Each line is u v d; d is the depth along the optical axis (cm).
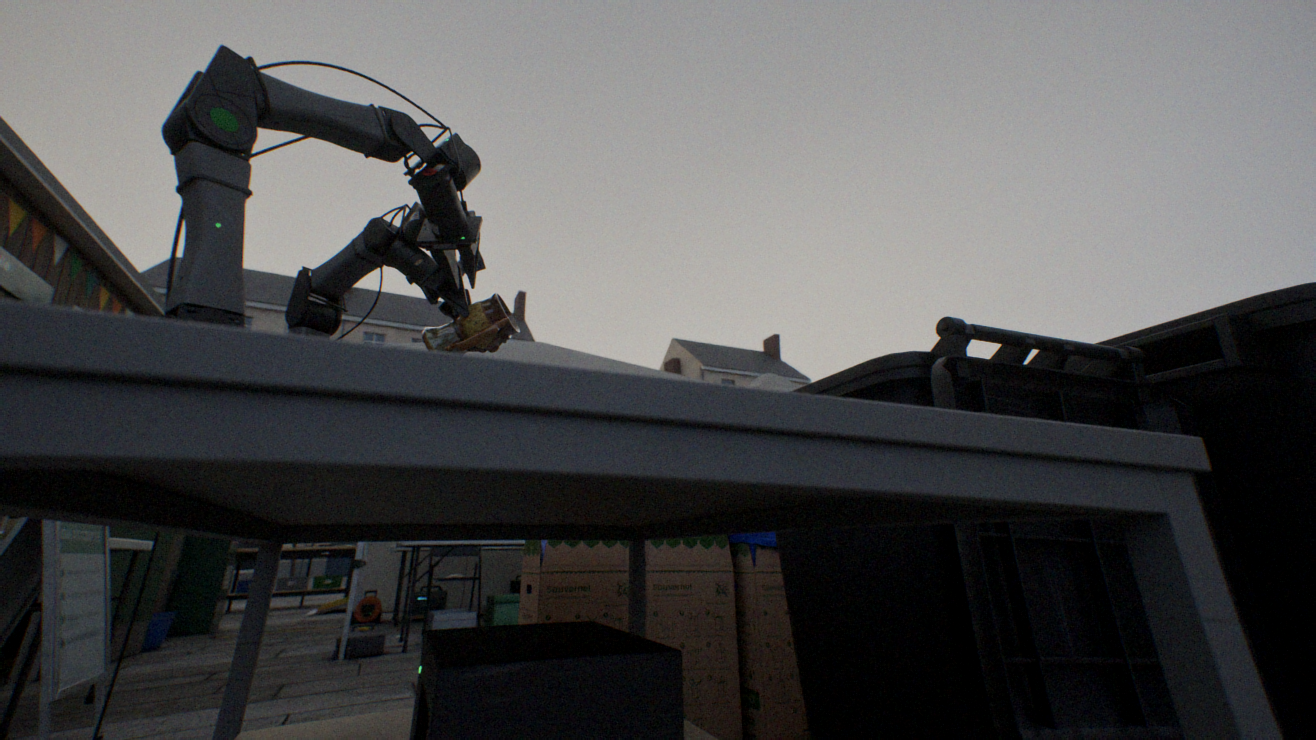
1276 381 131.2
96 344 33.2
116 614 343.0
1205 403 140.5
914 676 120.4
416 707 90.4
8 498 52.4
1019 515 73.1
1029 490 55.6
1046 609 111.9
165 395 34.4
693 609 214.7
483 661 67.6
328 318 132.7
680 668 73.7
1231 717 56.5
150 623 525.8
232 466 35.9
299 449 35.8
